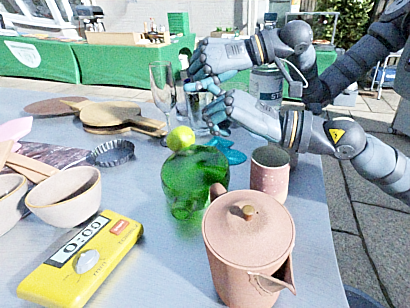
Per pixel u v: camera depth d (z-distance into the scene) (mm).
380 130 2693
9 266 360
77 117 784
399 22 541
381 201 1729
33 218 419
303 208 419
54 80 4755
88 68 4325
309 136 322
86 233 350
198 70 445
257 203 286
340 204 1703
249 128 330
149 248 353
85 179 433
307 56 449
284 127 334
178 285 307
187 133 559
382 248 1421
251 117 329
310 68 481
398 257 1392
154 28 3968
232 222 261
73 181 428
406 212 1660
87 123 666
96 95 3919
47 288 303
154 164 543
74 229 390
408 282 1304
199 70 432
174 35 5158
